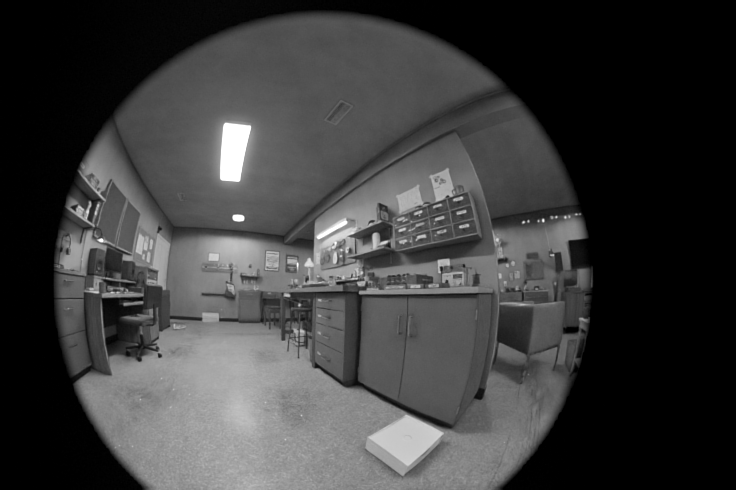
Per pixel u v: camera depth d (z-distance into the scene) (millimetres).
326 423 925
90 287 699
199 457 427
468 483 194
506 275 2582
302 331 2806
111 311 1193
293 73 760
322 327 1777
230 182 2463
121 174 948
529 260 1986
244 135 1454
